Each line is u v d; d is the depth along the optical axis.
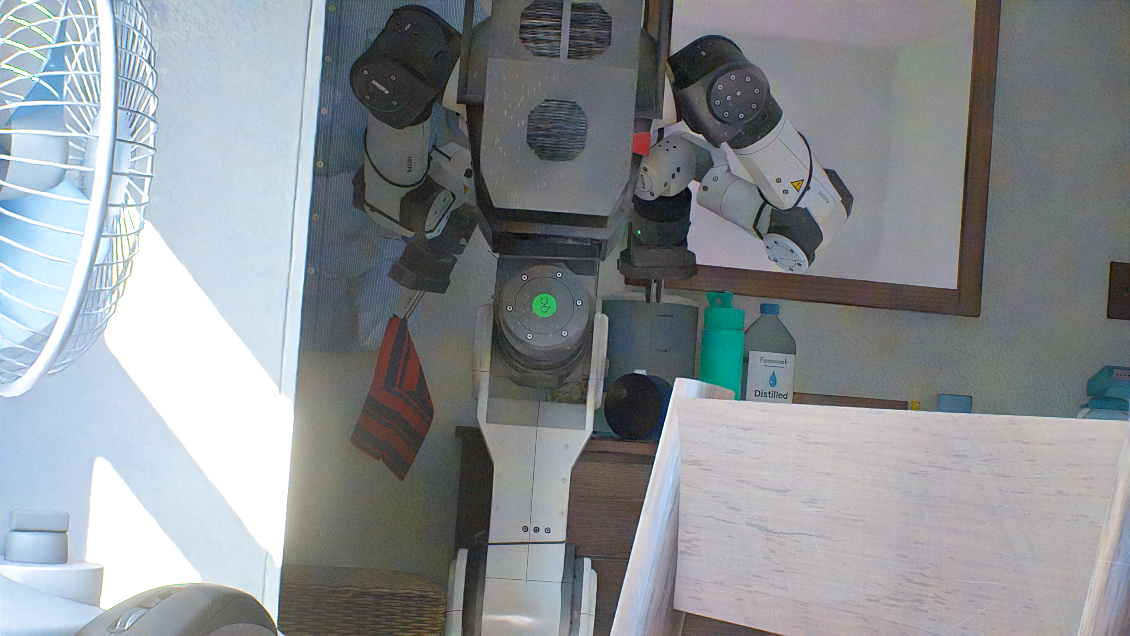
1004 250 4.116
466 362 3.800
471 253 3.806
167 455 1.882
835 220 3.051
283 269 1.915
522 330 2.638
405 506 3.763
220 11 1.902
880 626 0.746
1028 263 4.130
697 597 0.861
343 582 3.355
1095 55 4.181
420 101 2.868
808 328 3.993
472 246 3.807
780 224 3.000
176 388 1.885
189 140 1.892
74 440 1.858
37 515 1.083
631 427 3.455
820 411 0.794
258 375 1.906
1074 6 4.170
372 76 2.855
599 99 2.738
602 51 2.861
